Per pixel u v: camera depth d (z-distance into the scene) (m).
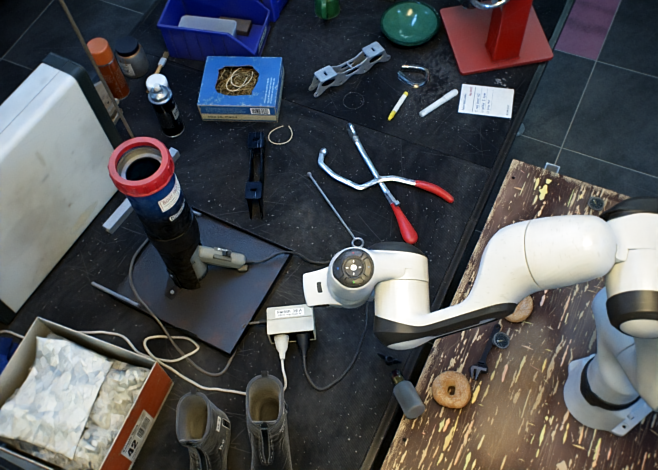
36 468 1.657
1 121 1.609
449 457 1.592
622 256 1.038
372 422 1.651
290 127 2.078
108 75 2.077
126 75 2.209
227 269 1.850
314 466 1.613
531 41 2.153
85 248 1.930
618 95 3.018
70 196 1.828
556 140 2.931
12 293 1.791
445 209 1.909
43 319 1.661
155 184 1.411
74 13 3.484
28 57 3.364
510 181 1.925
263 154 2.006
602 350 1.398
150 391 1.609
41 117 1.622
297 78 2.165
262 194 1.946
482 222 2.773
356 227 1.902
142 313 1.825
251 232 1.878
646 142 2.896
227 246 1.883
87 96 1.722
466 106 2.068
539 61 2.124
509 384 1.661
